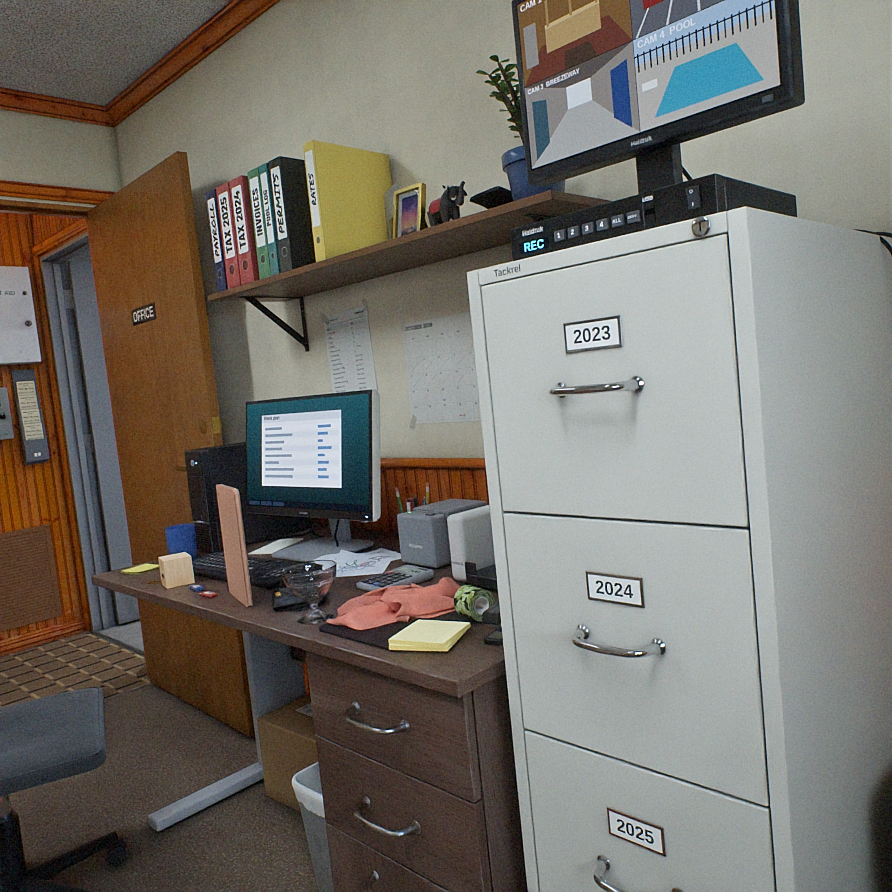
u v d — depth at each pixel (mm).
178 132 2838
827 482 934
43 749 1654
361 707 1297
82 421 4119
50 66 2736
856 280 1029
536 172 1146
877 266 1098
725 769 878
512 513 1062
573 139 1093
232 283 2204
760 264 803
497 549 1085
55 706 1870
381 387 2208
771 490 812
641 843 970
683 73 968
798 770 849
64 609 4110
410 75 1974
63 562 4111
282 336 2528
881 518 1087
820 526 913
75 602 4150
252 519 2281
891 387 1135
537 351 992
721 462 835
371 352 2219
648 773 953
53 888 1738
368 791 1313
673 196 881
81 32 2516
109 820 2203
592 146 1073
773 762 836
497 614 1219
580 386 899
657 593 912
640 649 903
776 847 846
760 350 799
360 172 1977
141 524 3109
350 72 2134
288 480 2061
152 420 2896
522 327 1004
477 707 1133
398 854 1275
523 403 1019
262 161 2484
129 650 3756
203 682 2857
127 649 3775
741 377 808
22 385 3973
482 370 1063
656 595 913
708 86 948
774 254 831
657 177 1044
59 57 2674
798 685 854
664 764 934
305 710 2250
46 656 3794
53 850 2079
